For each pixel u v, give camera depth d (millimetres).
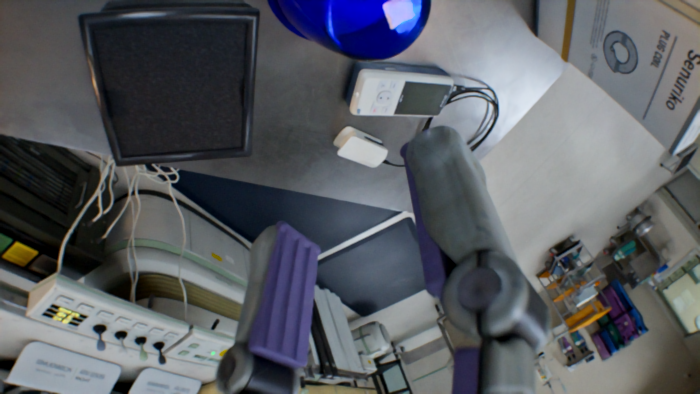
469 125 499
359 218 2150
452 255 50
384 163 466
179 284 1336
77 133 314
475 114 485
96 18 201
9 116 268
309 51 340
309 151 445
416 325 4571
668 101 241
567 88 1829
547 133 2113
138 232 1293
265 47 322
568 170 2610
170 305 1202
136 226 1307
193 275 1390
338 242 2287
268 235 91
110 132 272
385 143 476
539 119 1973
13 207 843
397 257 2725
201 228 1610
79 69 269
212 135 315
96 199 1203
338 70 368
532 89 478
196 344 1021
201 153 324
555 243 3967
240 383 66
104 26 207
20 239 872
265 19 300
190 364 1134
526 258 3974
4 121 269
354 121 430
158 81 256
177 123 292
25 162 935
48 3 216
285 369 76
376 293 3167
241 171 434
